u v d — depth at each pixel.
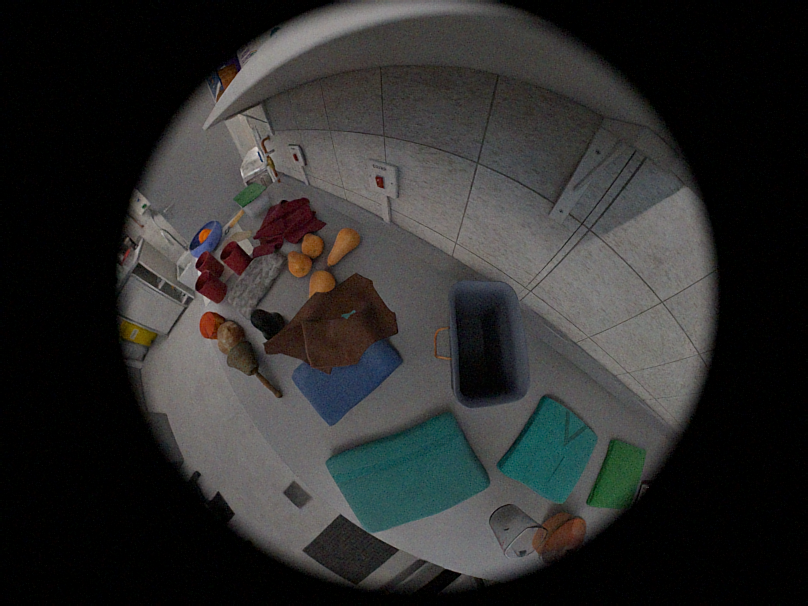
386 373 0.368
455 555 0.168
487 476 0.256
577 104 0.096
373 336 0.391
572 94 0.064
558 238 0.248
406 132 0.265
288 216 0.605
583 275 0.254
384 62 0.108
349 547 0.528
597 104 0.051
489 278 0.439
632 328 0.221
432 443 0.291
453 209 0.354
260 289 0.444
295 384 0.357
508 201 0.266
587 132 0.113
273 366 0.370
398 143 0.295
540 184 0.208
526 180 0.218
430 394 0.370
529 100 0.127
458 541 0.191
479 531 0.203
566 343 0.367
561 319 0.361
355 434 0.321
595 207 0.170
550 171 0.184
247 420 0.914
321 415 0.324
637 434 0.259
